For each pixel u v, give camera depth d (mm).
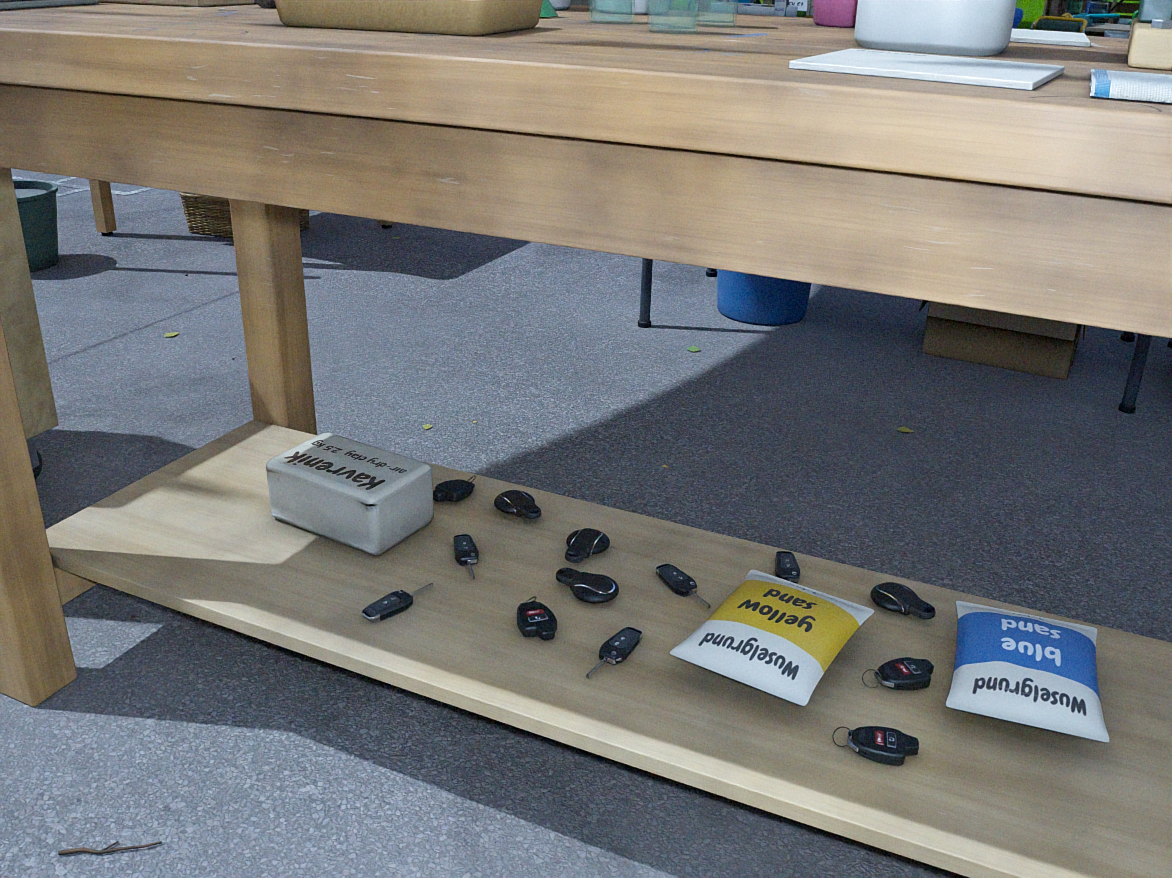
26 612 1269
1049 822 935
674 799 1201
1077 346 2570
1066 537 1763
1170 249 604
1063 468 2000
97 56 830
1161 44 765
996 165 586
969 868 898
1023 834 922
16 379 1728
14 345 1712
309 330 2590
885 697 1090
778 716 1060
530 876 1096
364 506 1282
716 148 649
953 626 1208
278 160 848
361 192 826
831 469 1973
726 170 698
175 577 1259
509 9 880
